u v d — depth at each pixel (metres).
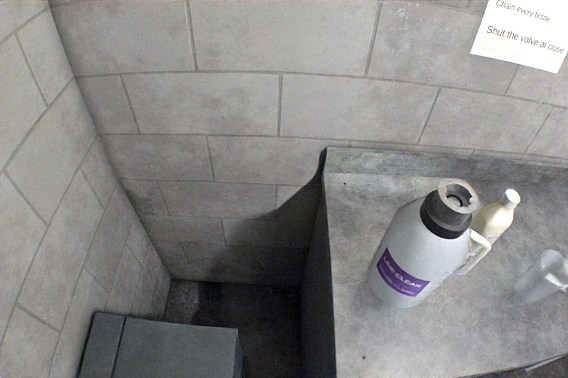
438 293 0.705
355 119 0.832
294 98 0.792
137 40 0.676
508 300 0.679
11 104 0.530
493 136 0.838
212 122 0.860
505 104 0.750
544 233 0.810
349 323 0.665
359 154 0.900
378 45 0.668
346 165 0.937
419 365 0.595
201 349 0.786
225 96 0.795
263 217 1.187
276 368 1.373
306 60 0.710
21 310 0.560
